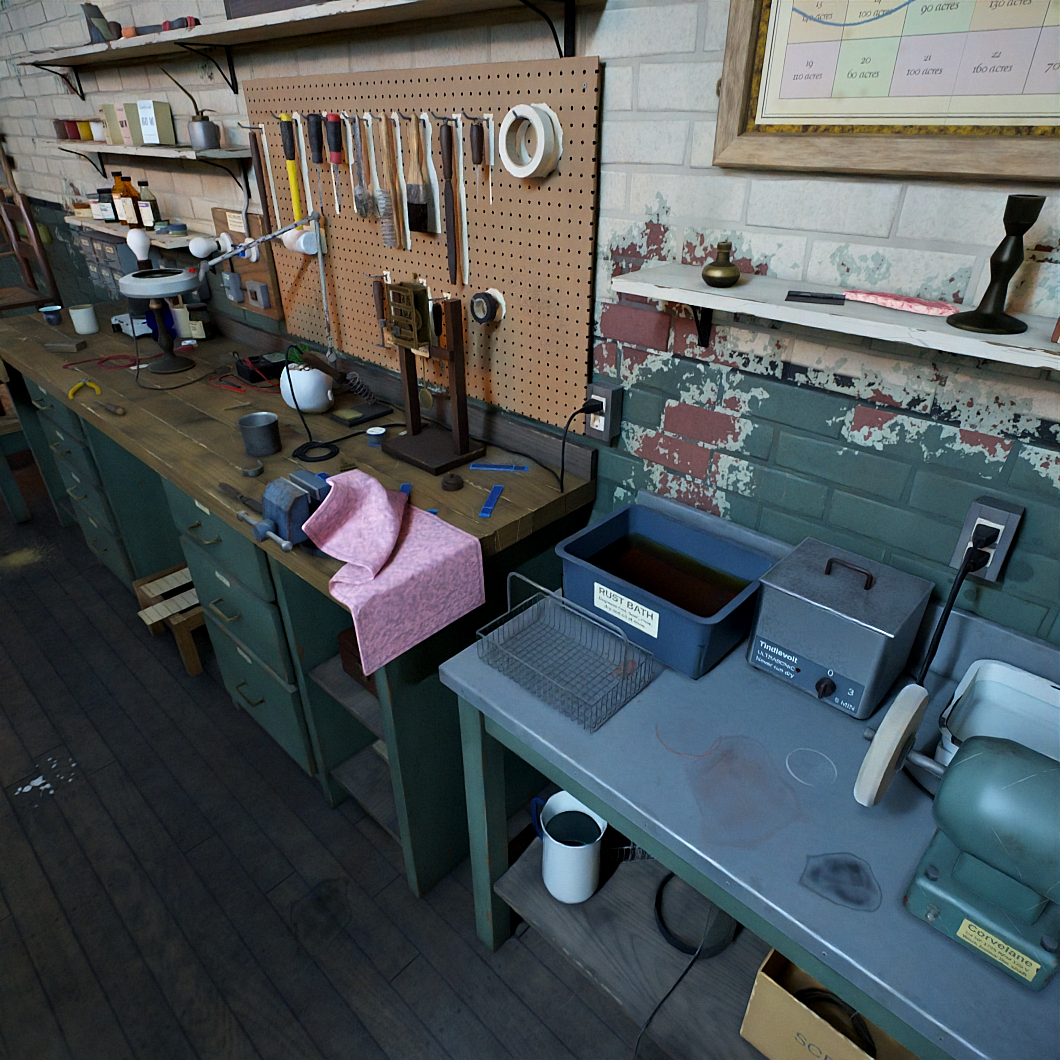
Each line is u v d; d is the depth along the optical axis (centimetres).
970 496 101.7
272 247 205.0
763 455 122.4
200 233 236.1
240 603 166.8
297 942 156.4
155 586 236.3
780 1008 108.2
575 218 127.8
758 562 120.2
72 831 181.1
